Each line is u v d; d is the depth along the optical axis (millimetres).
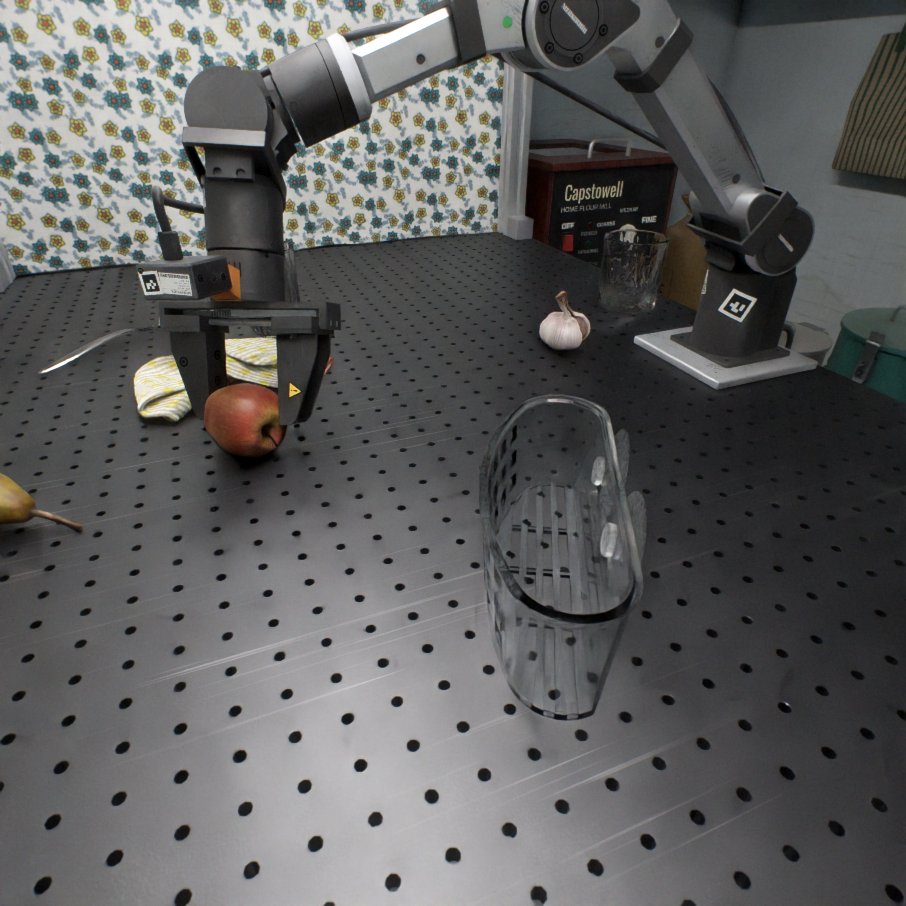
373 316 770
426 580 367
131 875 232
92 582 370
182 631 334
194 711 292
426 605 350
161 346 687
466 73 1025
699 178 535
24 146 866
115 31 828
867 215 1559
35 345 690
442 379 609
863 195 1558
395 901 224
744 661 316
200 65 889
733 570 373
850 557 383
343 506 430
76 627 337
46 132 867
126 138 895
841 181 1602
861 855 237
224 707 294
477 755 272
